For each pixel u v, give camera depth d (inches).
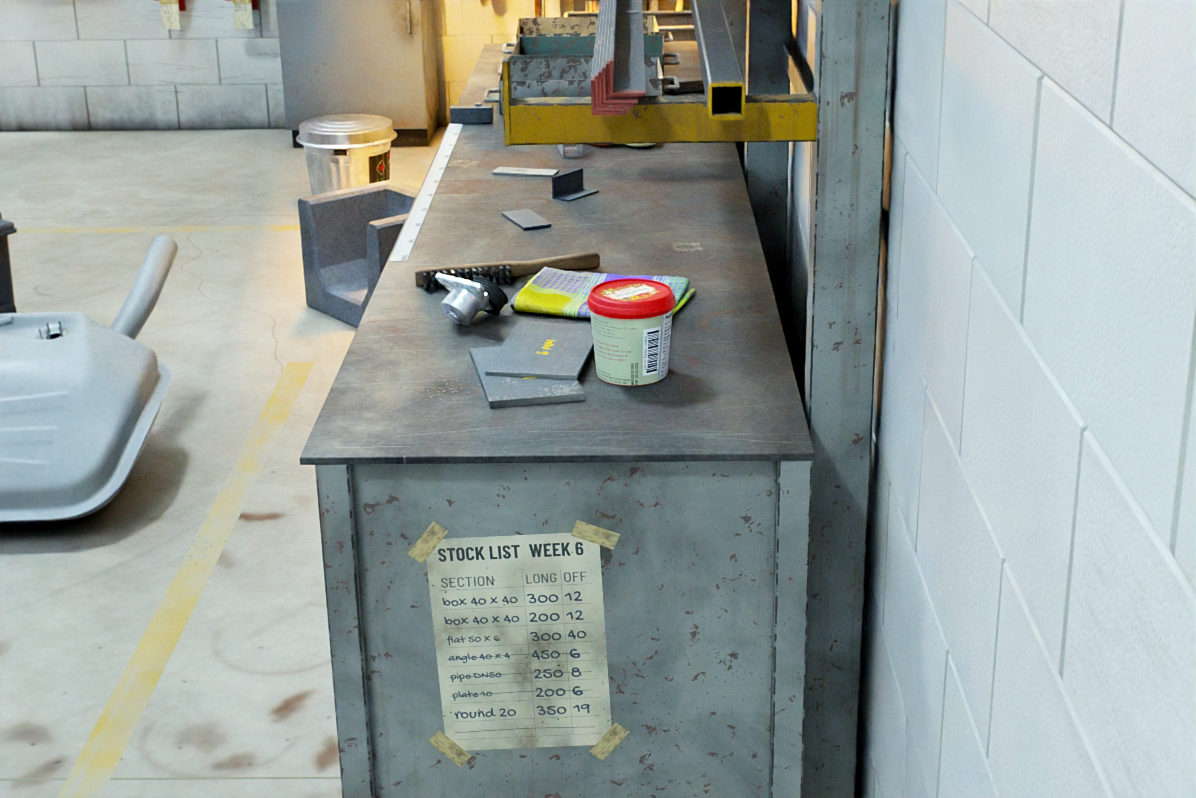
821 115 79.22
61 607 139.43
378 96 284.92
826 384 84.02
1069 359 48.12
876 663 87.37
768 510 80.79
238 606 139.14
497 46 180.42
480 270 102.66
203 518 154.79
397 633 83.42
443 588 82.48
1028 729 53.51
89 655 132.11
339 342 198.62
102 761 118.46
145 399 156.95
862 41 77.97
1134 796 42.24
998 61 56.91
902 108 77.24
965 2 62.47
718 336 94.13
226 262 229.18
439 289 102.75
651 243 111.17
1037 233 51.80
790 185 132.05
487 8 297.40
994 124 57.62
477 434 81.61
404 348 93.07
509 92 79.48
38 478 148.35
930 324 70.47
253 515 155.22
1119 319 43.11
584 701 84.64
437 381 88.30
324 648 132.57
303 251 208.40
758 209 130.28
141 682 128.22
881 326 84.69
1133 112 41.69
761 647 83.45
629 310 85.42
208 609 138.74
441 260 108.33
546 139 80.19
